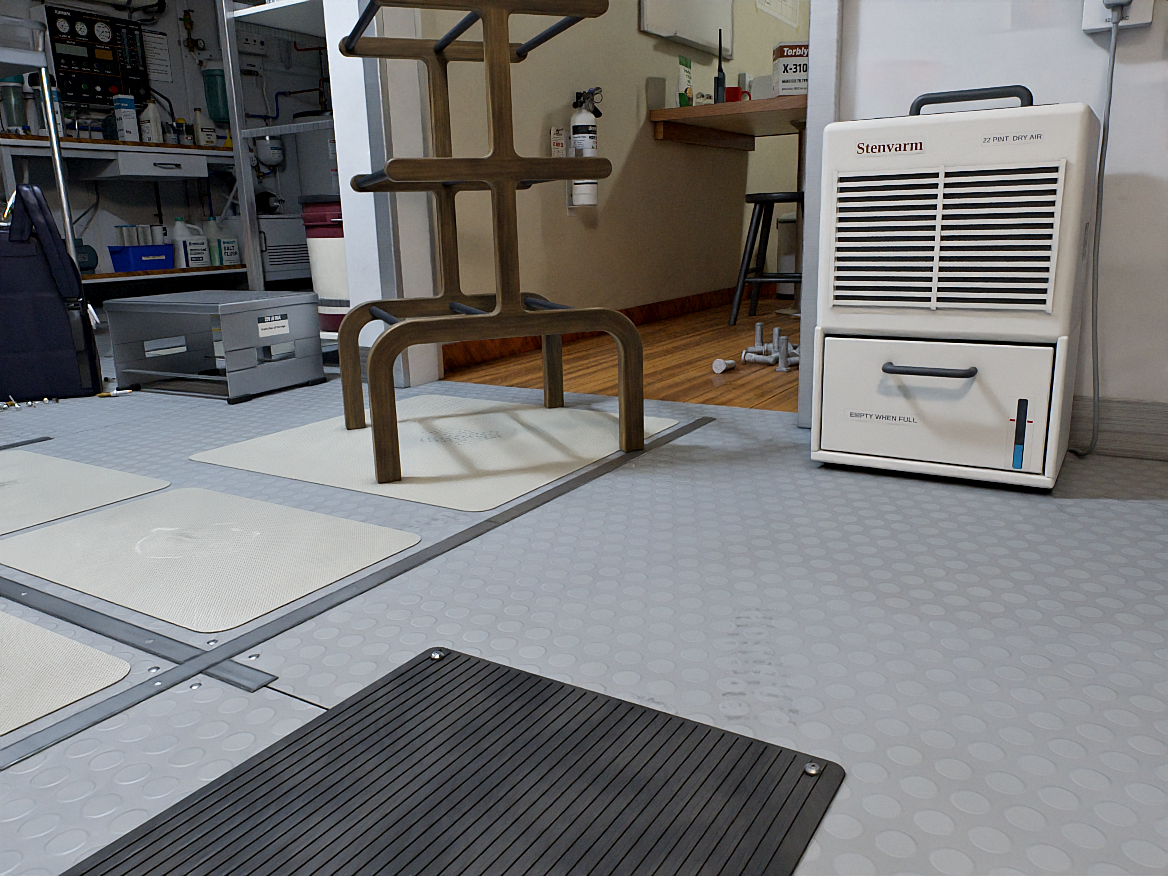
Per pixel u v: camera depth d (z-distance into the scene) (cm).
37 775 64.1
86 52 462.9
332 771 62.9
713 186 366.3
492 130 128.6
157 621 88.9
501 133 129.0
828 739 65.7
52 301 205.8
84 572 101.8
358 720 69.3
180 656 81.0
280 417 183.1
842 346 128.7
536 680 74.5
